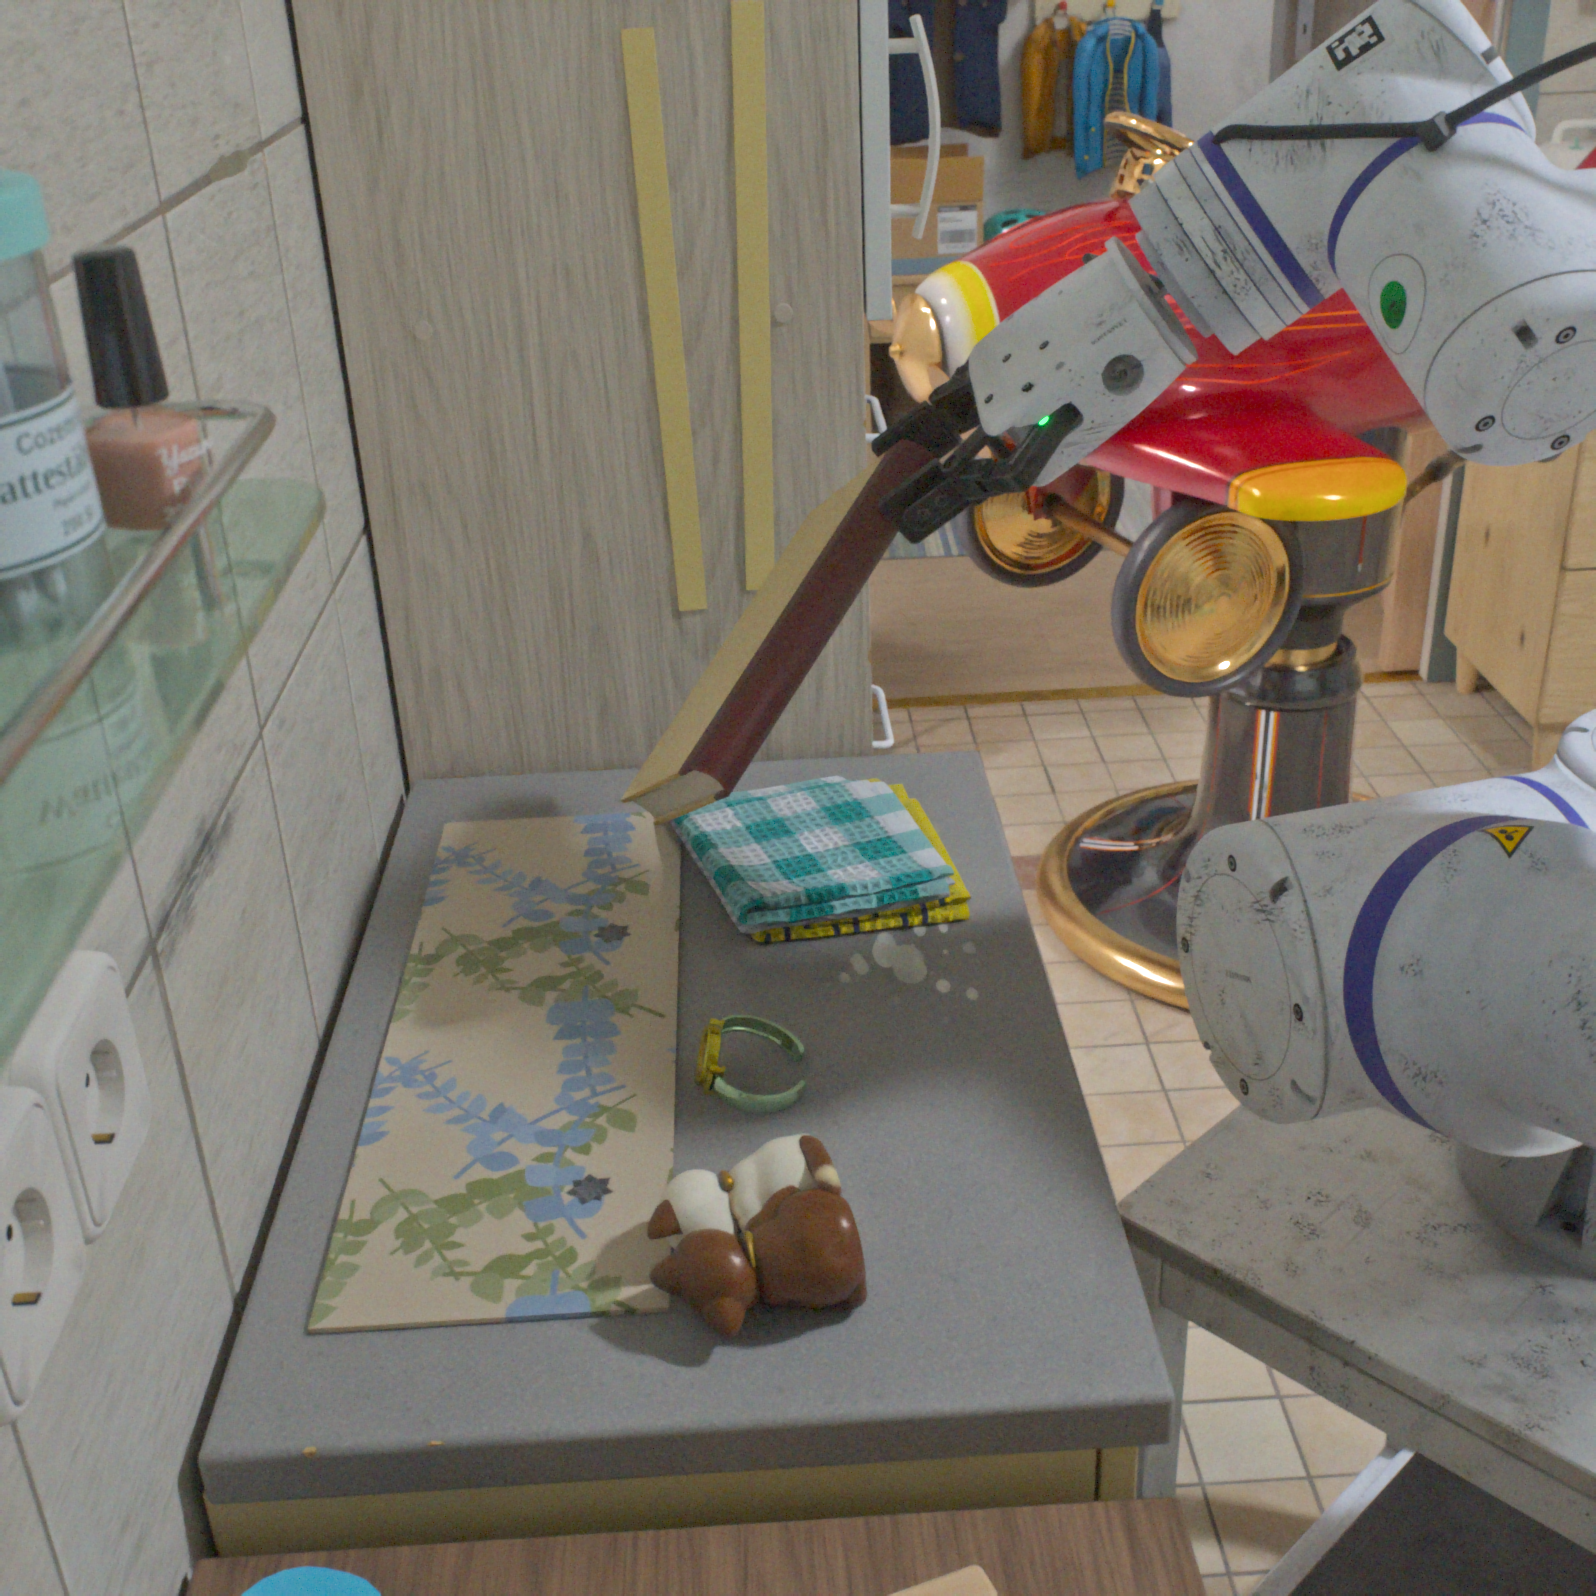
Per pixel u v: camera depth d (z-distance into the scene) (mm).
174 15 836
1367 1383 1003
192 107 857
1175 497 2136
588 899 1103
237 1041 847
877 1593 707
